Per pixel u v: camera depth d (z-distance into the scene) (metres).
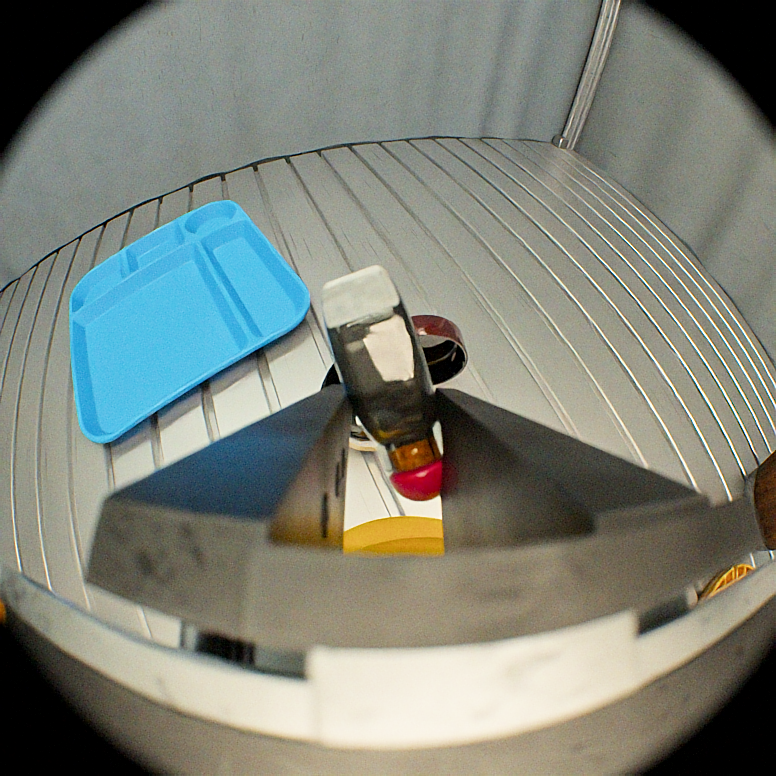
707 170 0.386
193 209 0.414
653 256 0.459
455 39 0.393
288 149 0.493
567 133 0.630
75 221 0.368
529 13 0.343
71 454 0.241
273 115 0.428
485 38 0.392
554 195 0.511
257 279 0.344
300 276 0.352
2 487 0.194
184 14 0.198
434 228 0.410
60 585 0.170
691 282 0.445
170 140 0.370
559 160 0.601
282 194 0.433
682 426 0.302
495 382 0.308
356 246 0.381
